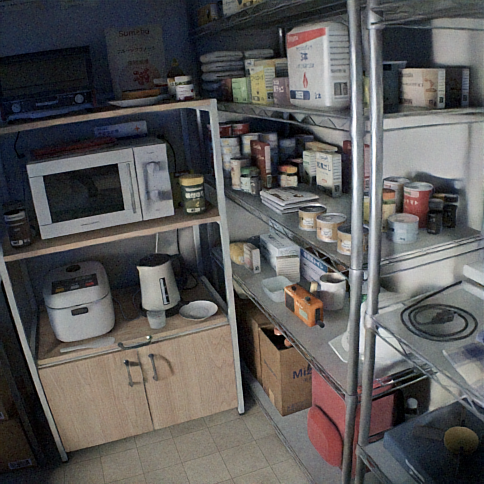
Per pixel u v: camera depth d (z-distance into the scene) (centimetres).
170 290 180.2
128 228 158.0
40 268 191.8
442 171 125.8
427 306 96.8
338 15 152.0
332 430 141.7
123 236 153.6
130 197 156.0
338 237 108.1
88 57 139.3
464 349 80.4
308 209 125.2
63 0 161.3
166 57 182.3
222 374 186.0
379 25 75.1
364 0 116.1
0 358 152.1
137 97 149.1
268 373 181.7
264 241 190.6
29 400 190.8
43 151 147.0
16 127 130.8
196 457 174.8
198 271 216.0
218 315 179.7
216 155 155.7
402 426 107.0
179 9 177.6
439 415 108.8
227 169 175.8
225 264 170.1
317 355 150.3
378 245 90.4
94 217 153.8
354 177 91.7
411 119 133.3
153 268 175.4
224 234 166.1
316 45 99.3
